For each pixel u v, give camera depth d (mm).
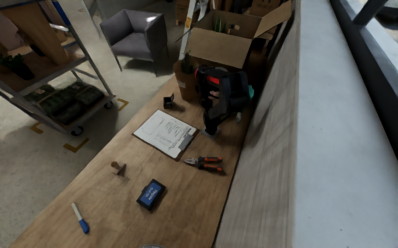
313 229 140
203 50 821
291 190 167
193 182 642
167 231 533
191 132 796
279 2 1561
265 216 211
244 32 1103
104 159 684
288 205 165
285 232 152
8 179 1397
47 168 1477
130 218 552
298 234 137
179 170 671
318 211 150
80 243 501
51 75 1255
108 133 1760
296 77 308
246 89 444
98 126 1813
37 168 1472
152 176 649
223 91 429
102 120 1871
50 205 564
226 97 429
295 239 135
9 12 1023
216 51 809
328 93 268
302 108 240
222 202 600
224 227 461
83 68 2515
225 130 821
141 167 671
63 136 1705
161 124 818
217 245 463
